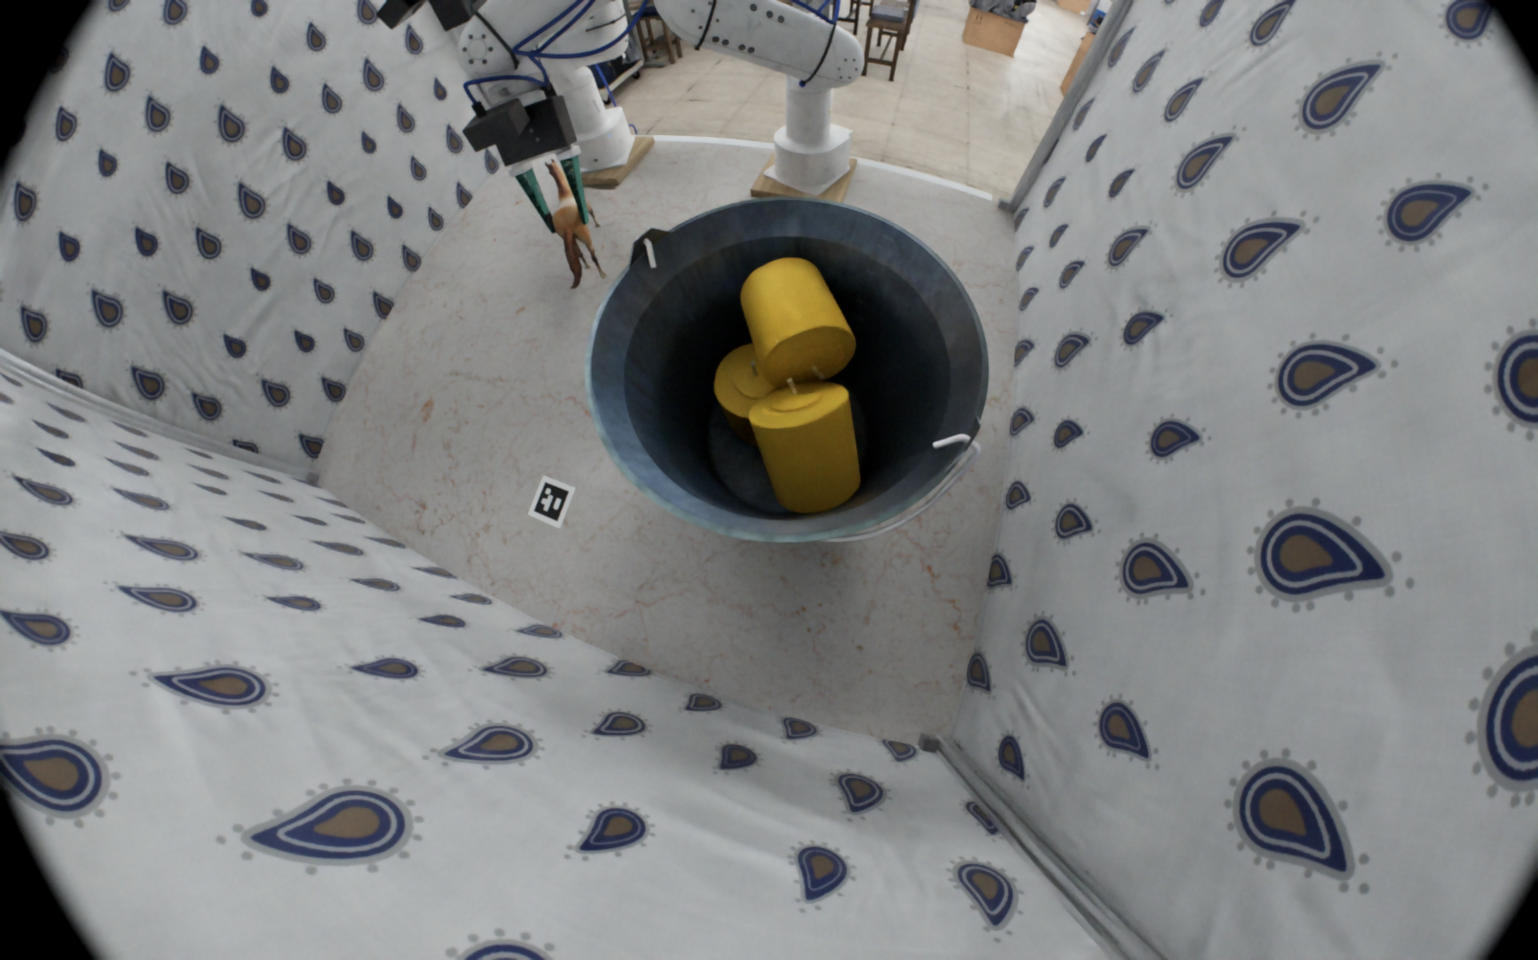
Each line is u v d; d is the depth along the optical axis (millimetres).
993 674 365
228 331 266
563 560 457
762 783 254
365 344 546
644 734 274
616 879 124
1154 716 164
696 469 400
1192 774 122
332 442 504
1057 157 448
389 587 306
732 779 248
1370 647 59
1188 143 186
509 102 274
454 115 508
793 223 327
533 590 447
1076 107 383
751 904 132
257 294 299
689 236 310
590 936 88
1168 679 165
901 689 420
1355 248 71
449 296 579
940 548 463
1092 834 163
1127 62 248
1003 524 453
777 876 156
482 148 292
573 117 524
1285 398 125
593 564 457
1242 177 140
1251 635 122
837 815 230
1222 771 106
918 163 1901
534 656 333
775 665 428
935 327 317
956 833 223
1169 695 160
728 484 477
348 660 169
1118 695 199
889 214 610
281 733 85
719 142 679
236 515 208
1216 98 143
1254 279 144
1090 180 354
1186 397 205
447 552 457
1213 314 181
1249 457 147
